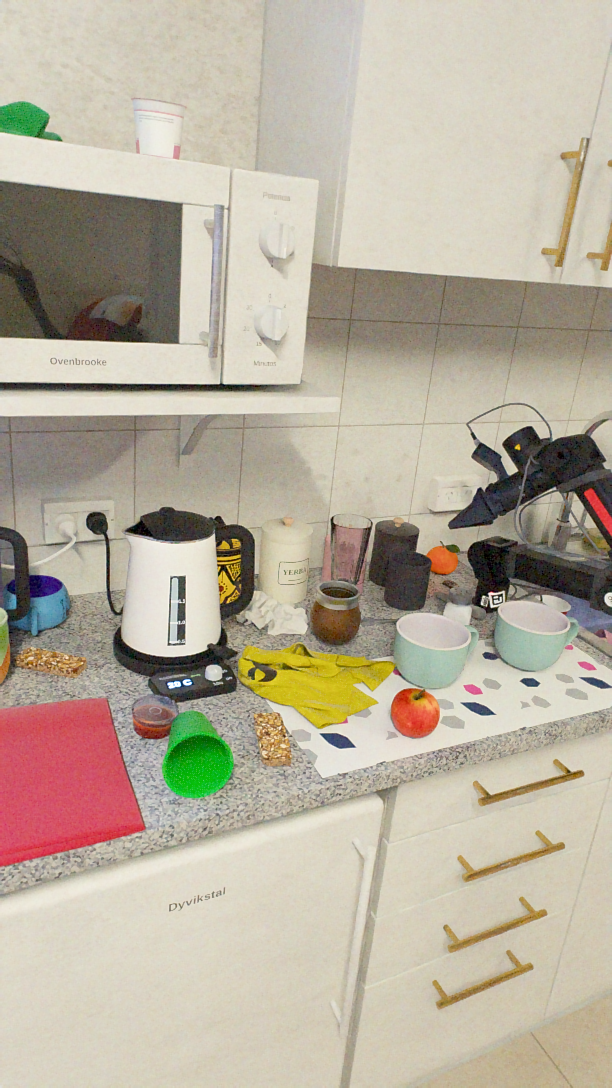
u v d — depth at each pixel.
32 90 1.082
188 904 0.943
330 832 1.010
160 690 1.099
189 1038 1.036
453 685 1.215
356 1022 1.273
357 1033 1.273
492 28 1.015
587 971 1.548
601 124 1.142
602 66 1.107
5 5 1.036
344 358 1.450
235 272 0.921
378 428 1.543
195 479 1.407
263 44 1.182
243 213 0.900
